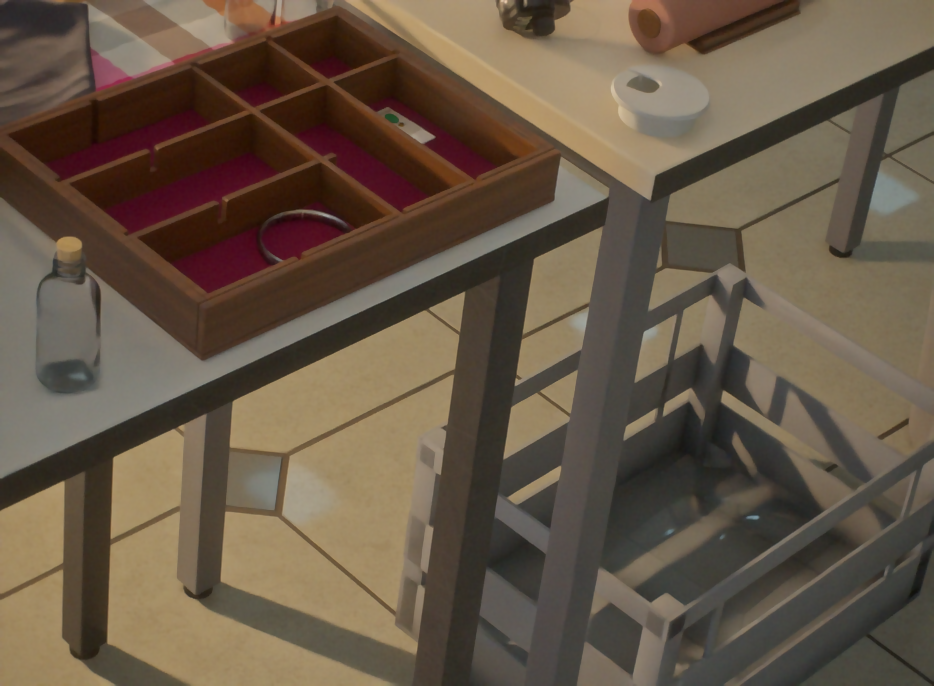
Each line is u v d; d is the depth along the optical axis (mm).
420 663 2046
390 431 2878
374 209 1666
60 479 1492
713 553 2762
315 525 2732
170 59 1845
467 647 2031
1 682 2490
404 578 2573
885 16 2031
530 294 3128
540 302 3117
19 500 1475
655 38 1923
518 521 2398
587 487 2042
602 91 1885
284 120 1760
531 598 2669
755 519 2817
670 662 2337
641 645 2332
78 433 1494
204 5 1917
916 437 2951
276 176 1671
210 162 1727
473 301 1820
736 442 2865
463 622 2005
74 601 2478
